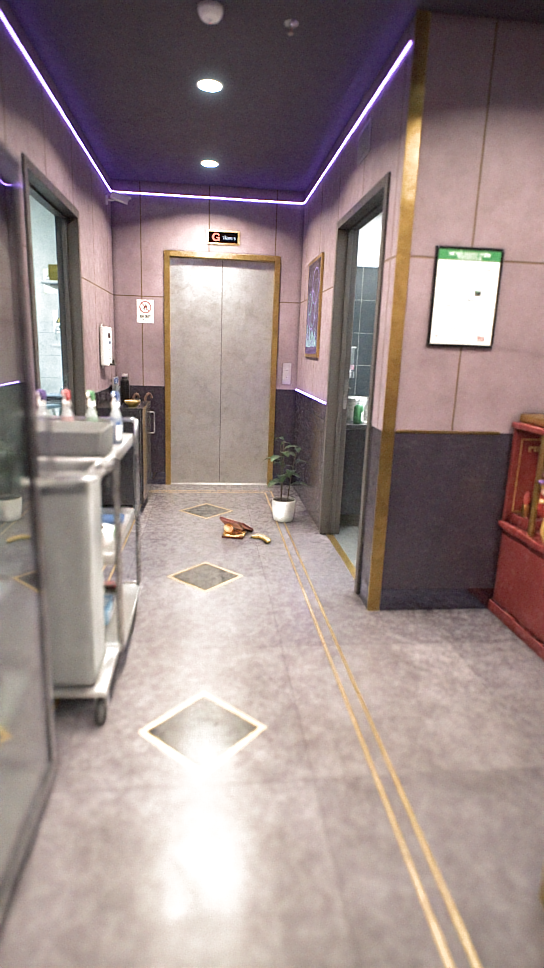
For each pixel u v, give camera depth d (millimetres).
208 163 4227
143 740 1880
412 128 2370
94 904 1324
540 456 2519
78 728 1927
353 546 3835
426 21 2282
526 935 1287
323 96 3064
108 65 2805
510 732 1984
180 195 4800
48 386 5066
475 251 2511
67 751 1817
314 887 1385
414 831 1558
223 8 2302
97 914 1301
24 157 2508
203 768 1763
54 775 1714
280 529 4145
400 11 2281
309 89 2988
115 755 1807
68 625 1861
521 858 1485
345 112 3258
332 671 2325
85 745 1847
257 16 2349
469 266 2523
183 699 2106
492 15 2287
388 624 2746
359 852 1486
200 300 5075
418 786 1721
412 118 2361
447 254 2501
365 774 1762
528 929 1301
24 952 1215
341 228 3577
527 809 1647
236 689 2179
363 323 5223
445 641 2601
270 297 5132
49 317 4931
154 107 3280
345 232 3599
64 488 1753
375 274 5131
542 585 2506
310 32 2454
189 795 1656
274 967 1202
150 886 1373
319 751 1857
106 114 3404
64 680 1902
